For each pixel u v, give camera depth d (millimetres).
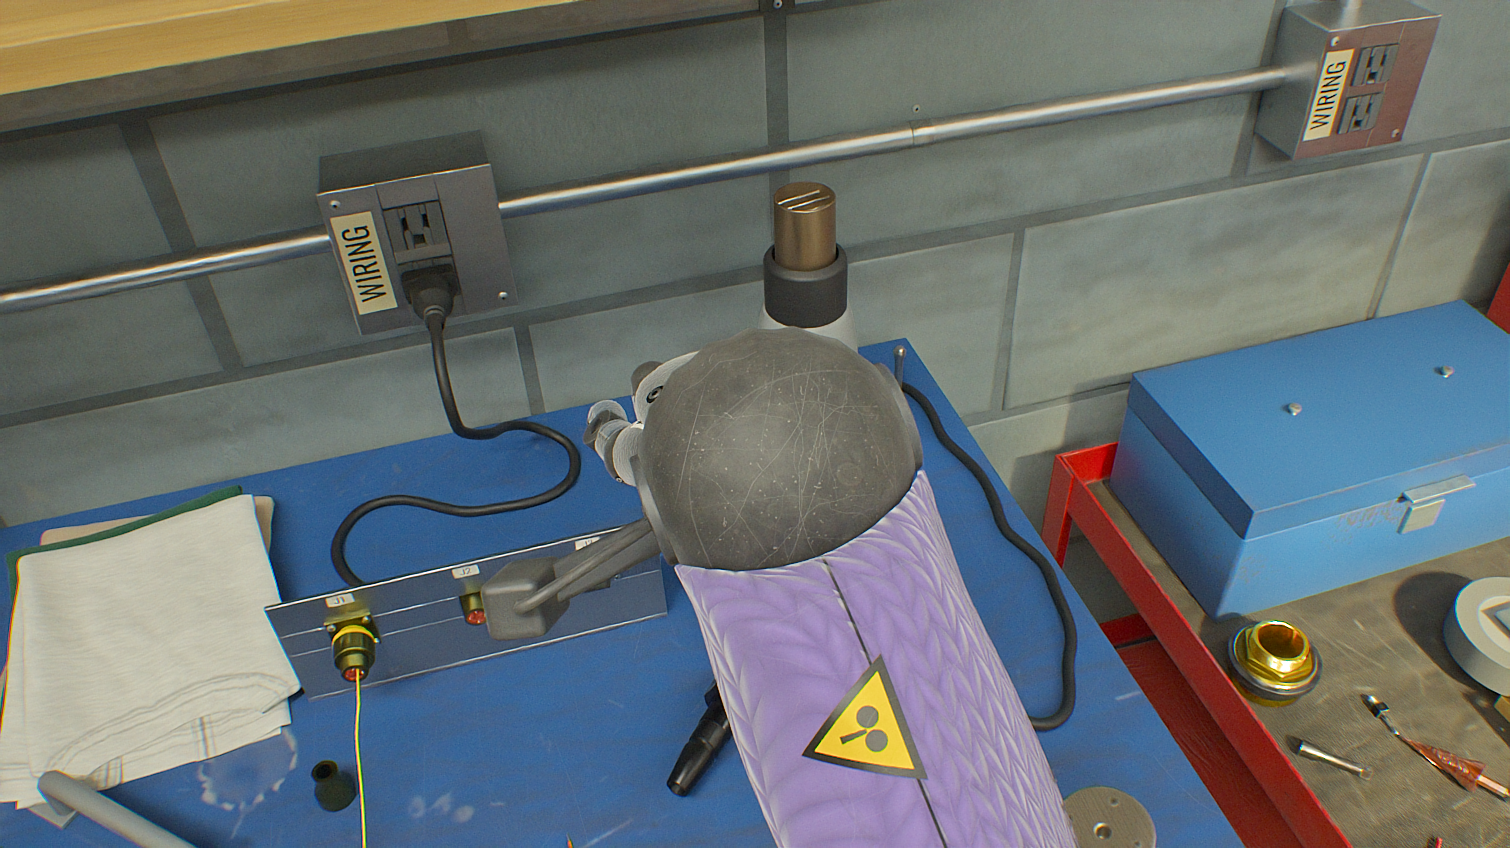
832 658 249
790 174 813
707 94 756
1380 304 1083
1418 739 799
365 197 674
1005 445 1055
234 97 670
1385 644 864
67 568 706
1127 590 917
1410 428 866
